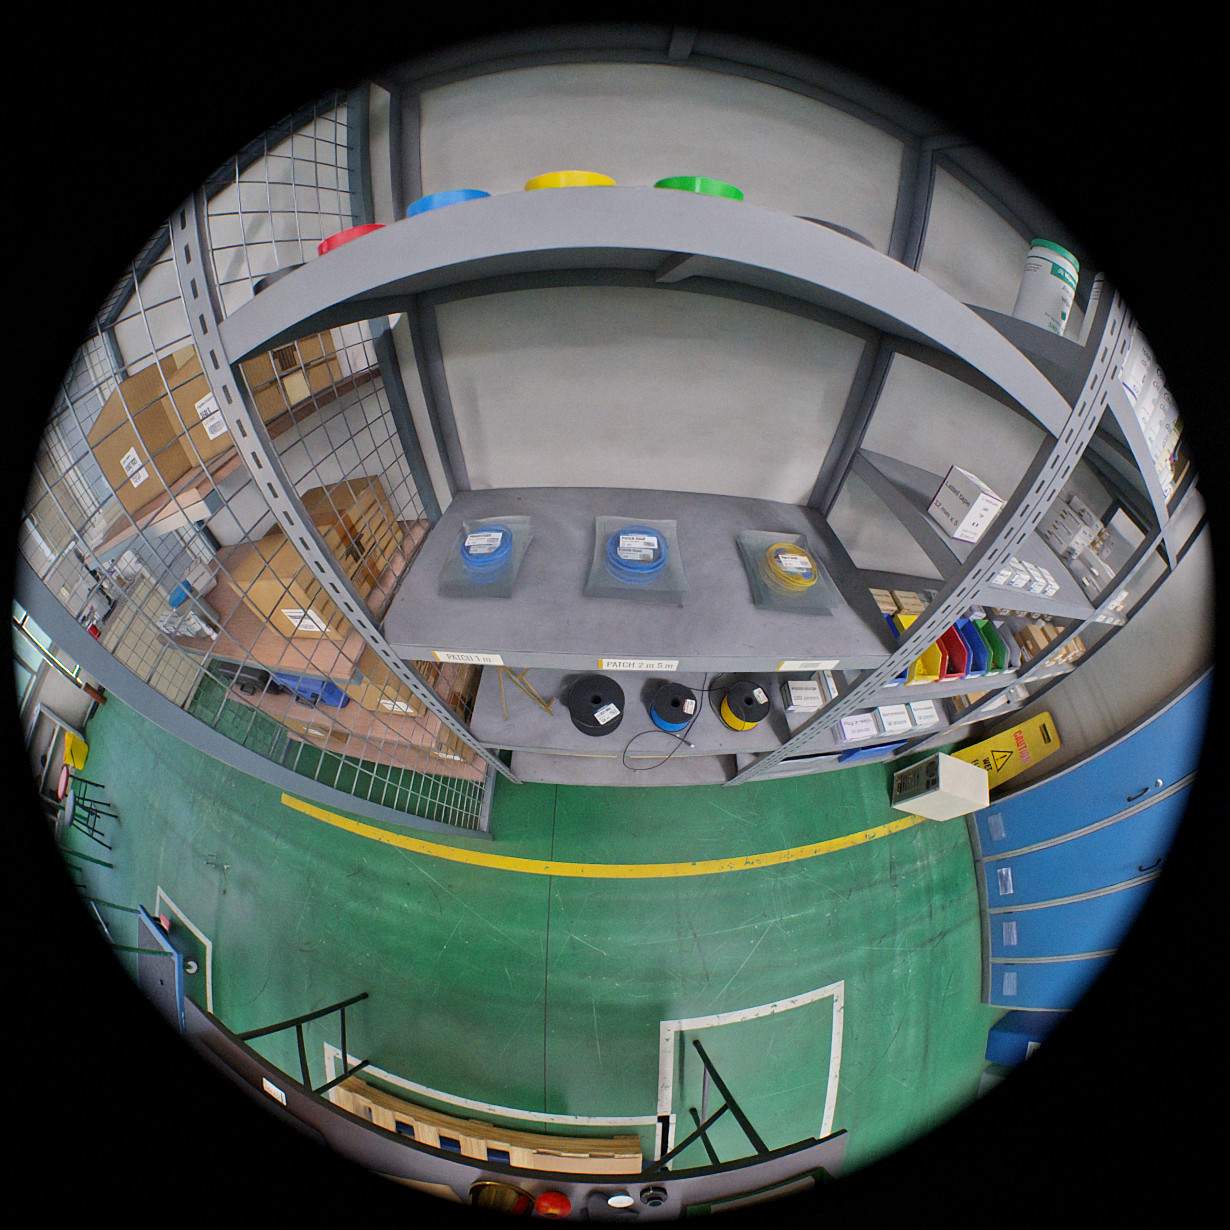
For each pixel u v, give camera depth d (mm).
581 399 566
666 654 450
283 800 1019
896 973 614
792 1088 355
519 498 685
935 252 196
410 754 1167
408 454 601
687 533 619
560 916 927
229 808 893
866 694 566
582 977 777
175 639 480
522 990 723
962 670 599
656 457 665
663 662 459
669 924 914
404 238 94
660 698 836
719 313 420
